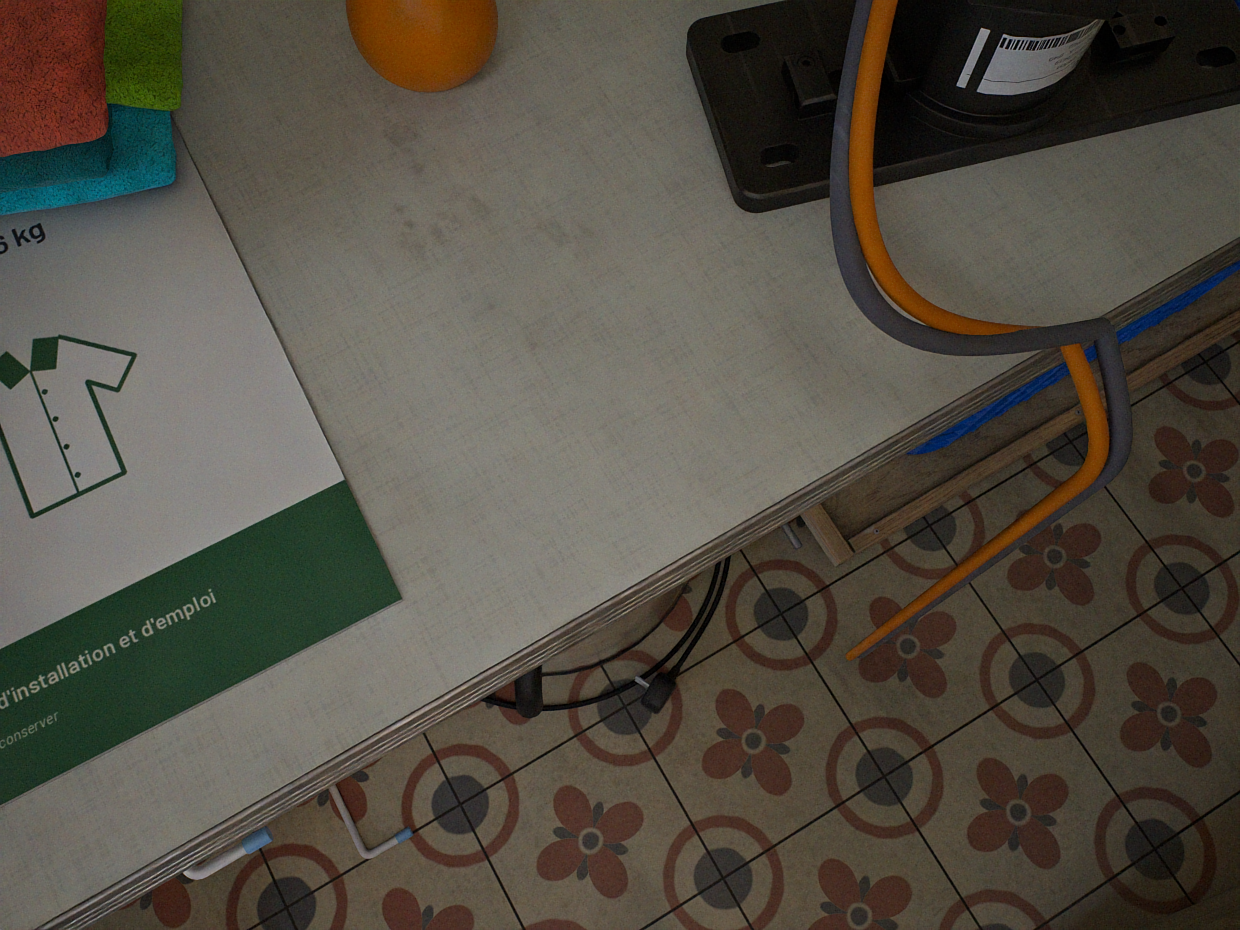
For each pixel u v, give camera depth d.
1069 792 1.151
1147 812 1.144
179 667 0.320
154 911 1.119
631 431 0.345
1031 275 0.362
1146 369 1.187
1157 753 1.163
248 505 0.335
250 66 0.390
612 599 0.328
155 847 0.307
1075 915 1.113
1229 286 1.234
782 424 0.346
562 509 0.337
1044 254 0.364
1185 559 1.229
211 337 0.353
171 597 0.326
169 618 0.324
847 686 1.187
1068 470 1.263
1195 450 1.270
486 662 0.323
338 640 0.325
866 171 0.271
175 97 0.367
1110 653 1.197
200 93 0.387
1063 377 1.200
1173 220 0.368
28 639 0.323
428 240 0.367
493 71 0.389
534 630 0.326
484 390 0.350
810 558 1.232
